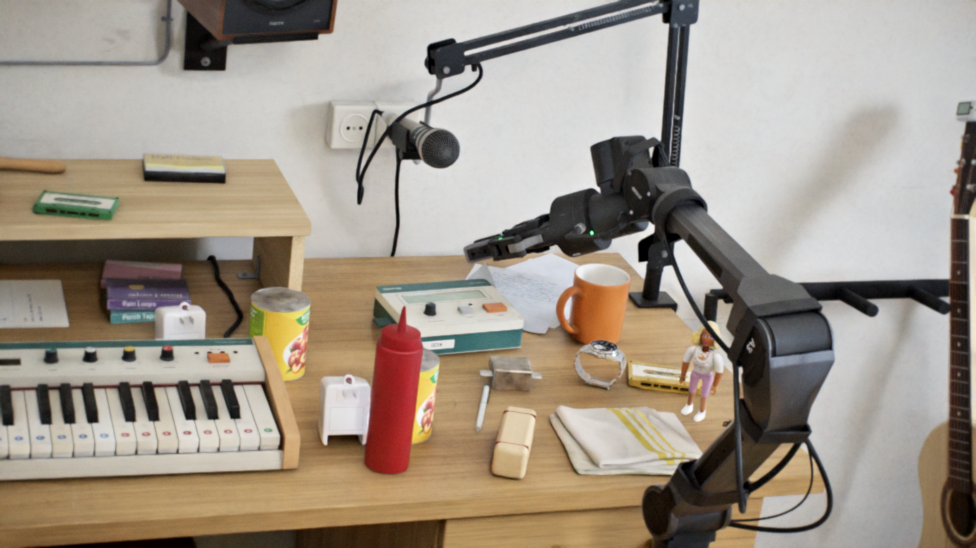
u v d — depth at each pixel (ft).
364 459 7.288
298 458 7.278
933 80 9.961
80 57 8.467
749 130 9.729
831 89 9.784
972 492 9.693
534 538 7.396
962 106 9.737
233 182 8.466
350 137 8.919
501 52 8.007
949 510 10.201
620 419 7.841
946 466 9.920
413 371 7.094
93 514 6.726
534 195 9.488
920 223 10.317
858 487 10.954
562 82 9.278
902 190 10.189
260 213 8.154
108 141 8.669
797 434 6.283
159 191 8.259
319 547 9.151
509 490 7.235
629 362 8.376
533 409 7.899
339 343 8.280
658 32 9.332
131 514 6.756
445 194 9.327
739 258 6.410
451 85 9.097
